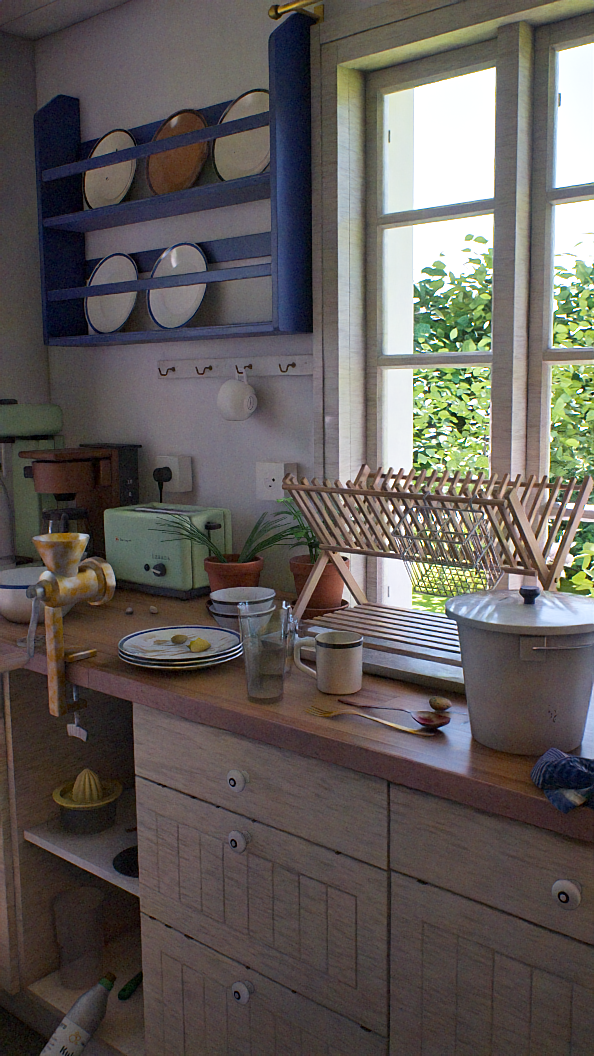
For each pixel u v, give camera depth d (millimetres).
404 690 1449
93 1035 1759
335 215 1912
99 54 2379
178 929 1528
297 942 1356
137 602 2076
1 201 2508
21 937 1886
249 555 1910
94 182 2399
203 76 2161
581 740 1210
